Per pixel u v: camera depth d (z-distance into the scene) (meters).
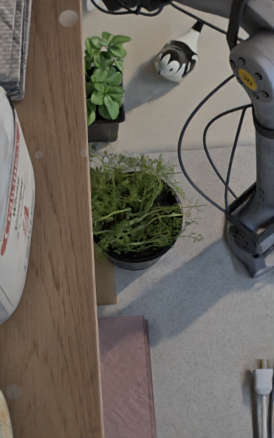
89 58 1.220
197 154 1.342
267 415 1.227
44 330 0.676
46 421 0.655
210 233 1.305
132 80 1.377
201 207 1.317
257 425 1.223
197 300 1.275
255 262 1.264
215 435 1.218
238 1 0.870
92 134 1.305
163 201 1.228
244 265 1.291
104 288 1.278
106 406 1.205
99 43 1.217
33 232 0.699
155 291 1.279
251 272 1.277
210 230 1.306
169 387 1.238
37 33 0.751
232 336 1.260
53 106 0.731
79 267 0.691
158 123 1.355
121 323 1.240
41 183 0.711
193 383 1.240
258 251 1.197
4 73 0.693
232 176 1.331
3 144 0.538
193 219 1.199
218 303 1.274
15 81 0.706
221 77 1.379
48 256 0.693
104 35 1.230
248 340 1.258
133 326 1.239
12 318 0.678
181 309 1.271
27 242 0.667
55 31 0.752
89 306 0.682
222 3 0.886
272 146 1.010
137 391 1.212
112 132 1.302
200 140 1.347
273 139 0.996
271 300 1.276
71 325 0.677
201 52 1.392
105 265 1.287
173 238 1.201
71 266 0.691
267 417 1.226
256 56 0.858
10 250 0.595
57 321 0.678
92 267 0.691
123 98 1.258
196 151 1.343
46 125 0.726
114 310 1.270
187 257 1.294
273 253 1.269
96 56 1.227
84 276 0.689
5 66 0.695
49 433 0.653
